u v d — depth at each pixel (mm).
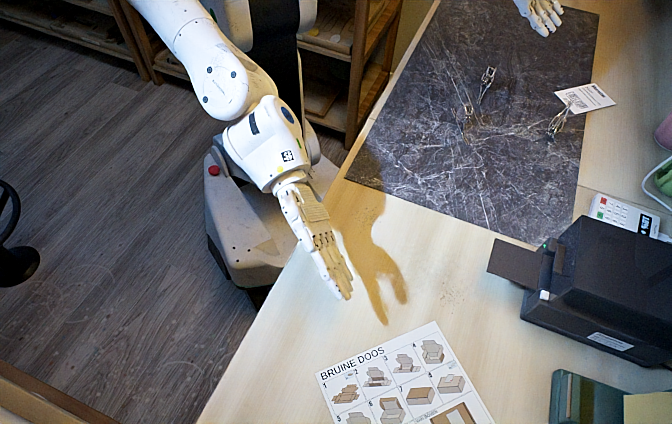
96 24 2207
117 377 1402
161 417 1340
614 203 717
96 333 1481
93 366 1418
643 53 999
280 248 1355
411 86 895
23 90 2157
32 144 1957
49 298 1545
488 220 709
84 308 1529
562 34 1026
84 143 1973
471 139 814
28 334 1469
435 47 976
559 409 523
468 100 877
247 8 728
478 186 749
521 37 1012
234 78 529
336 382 555
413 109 855
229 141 561
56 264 1622
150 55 2068
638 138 837
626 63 974
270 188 572
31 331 1476
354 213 709
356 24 1456
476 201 730
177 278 1610
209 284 1601
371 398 546
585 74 941
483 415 539
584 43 1008
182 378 1408
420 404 544
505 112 861
